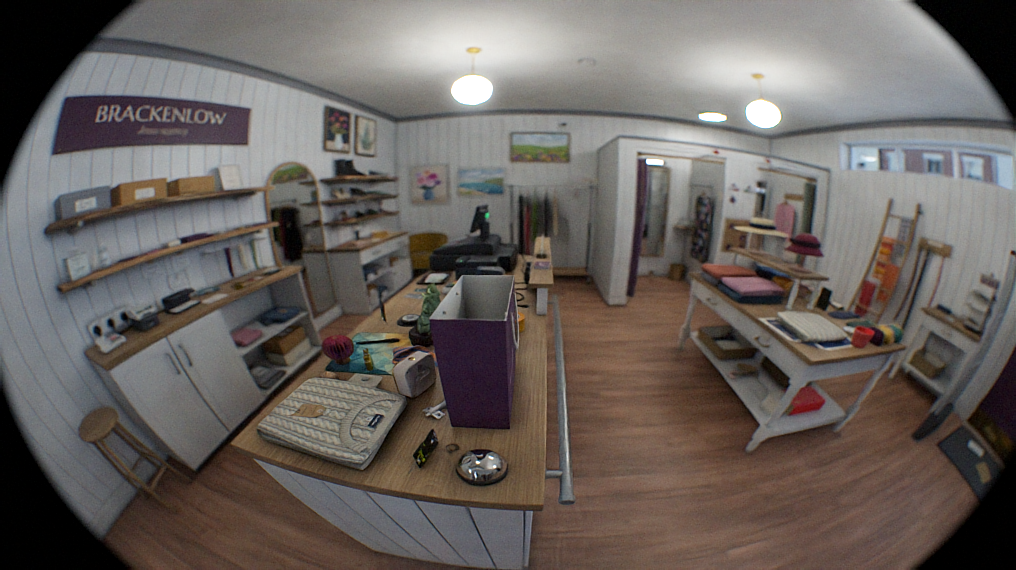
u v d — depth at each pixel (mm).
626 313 3247
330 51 1401
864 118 1651
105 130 483
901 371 1602
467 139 3986
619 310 3329
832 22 524
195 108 1023
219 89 1135
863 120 1711
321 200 2695
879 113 1373
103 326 708
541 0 1022
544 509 1066
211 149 1315
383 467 463
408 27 1266
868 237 2206
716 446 1362
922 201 1389
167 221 1135
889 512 466
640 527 918
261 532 680
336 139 2660
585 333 2811
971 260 919
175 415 872
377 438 490
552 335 2779
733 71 1676
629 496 1110
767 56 1241
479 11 1145
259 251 1988
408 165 4167
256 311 1958
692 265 4187
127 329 855
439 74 2243
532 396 703
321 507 538
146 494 536
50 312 382
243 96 1374
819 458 1069
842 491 777
